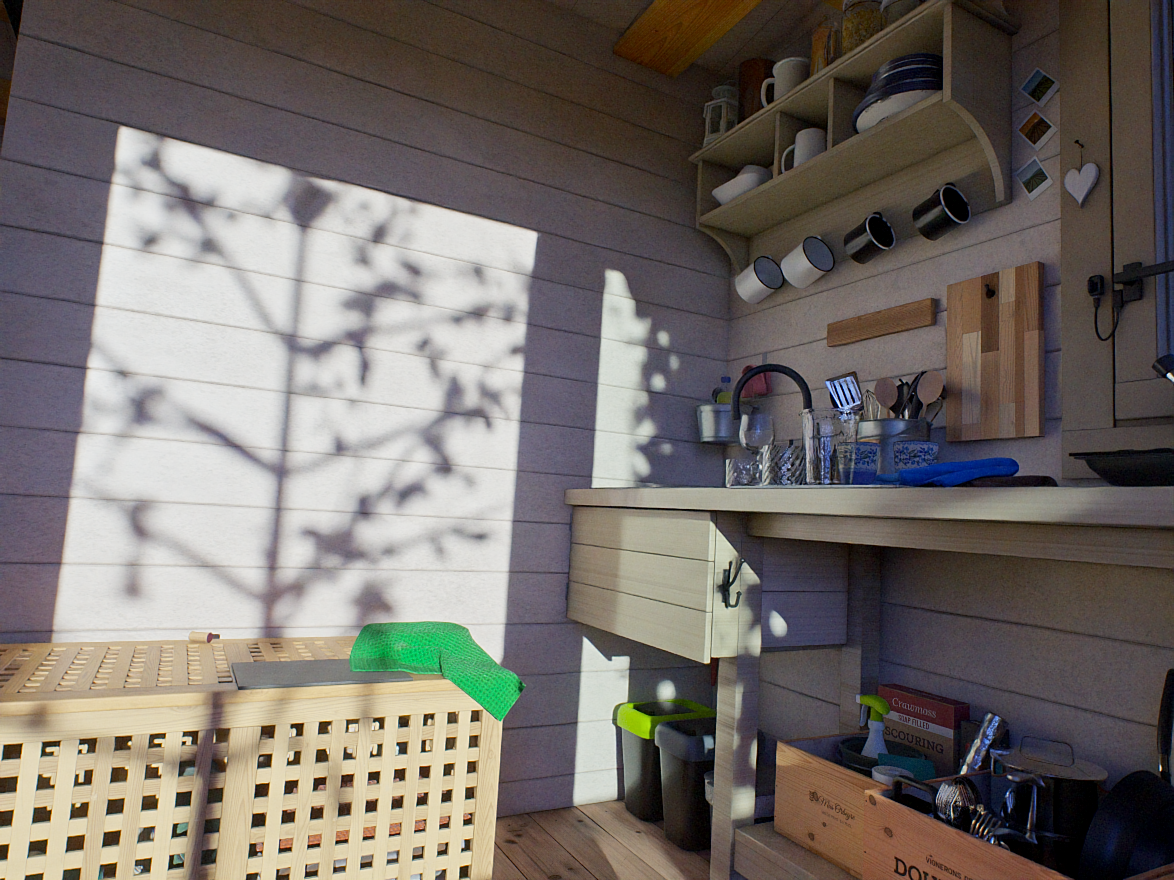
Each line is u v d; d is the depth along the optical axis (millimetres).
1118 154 1442
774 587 1743
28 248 1601
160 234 1722
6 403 1566
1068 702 1453
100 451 1641
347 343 1910
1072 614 1465
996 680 1583
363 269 1940
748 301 2300
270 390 1818
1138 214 1400
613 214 2320
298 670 1403
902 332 1887
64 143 1644
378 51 1995
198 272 1754
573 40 2290
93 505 1628
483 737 1473
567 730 2136
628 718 2107
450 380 2033
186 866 1222
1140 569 1370
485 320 2093
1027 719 1519
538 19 2236
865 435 1730
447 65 2087
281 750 1301
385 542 1924
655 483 2336
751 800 1616
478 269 2093
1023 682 1533
